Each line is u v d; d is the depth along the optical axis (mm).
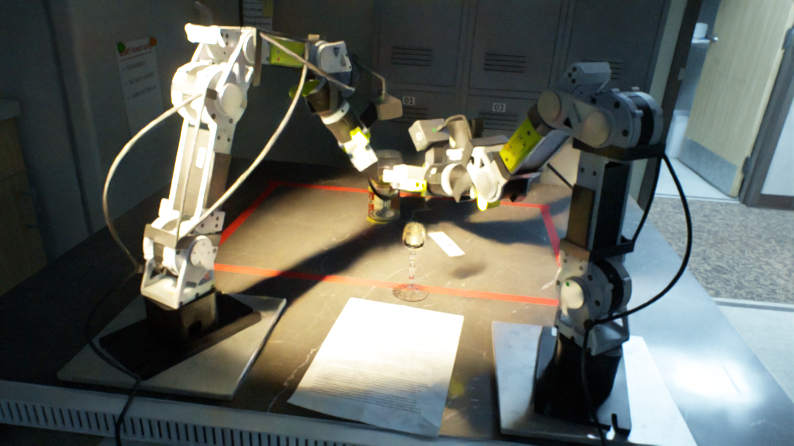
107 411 732
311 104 1067
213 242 836
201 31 765
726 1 4034
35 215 1549
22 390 758
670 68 2090
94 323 903
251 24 2047
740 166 3714
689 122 4460
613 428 733
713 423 769
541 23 1711
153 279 837
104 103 1514
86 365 790
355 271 1112
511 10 1704
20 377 777
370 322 948
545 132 759
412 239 981
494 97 1815
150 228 794
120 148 1609
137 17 1637
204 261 819
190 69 778
